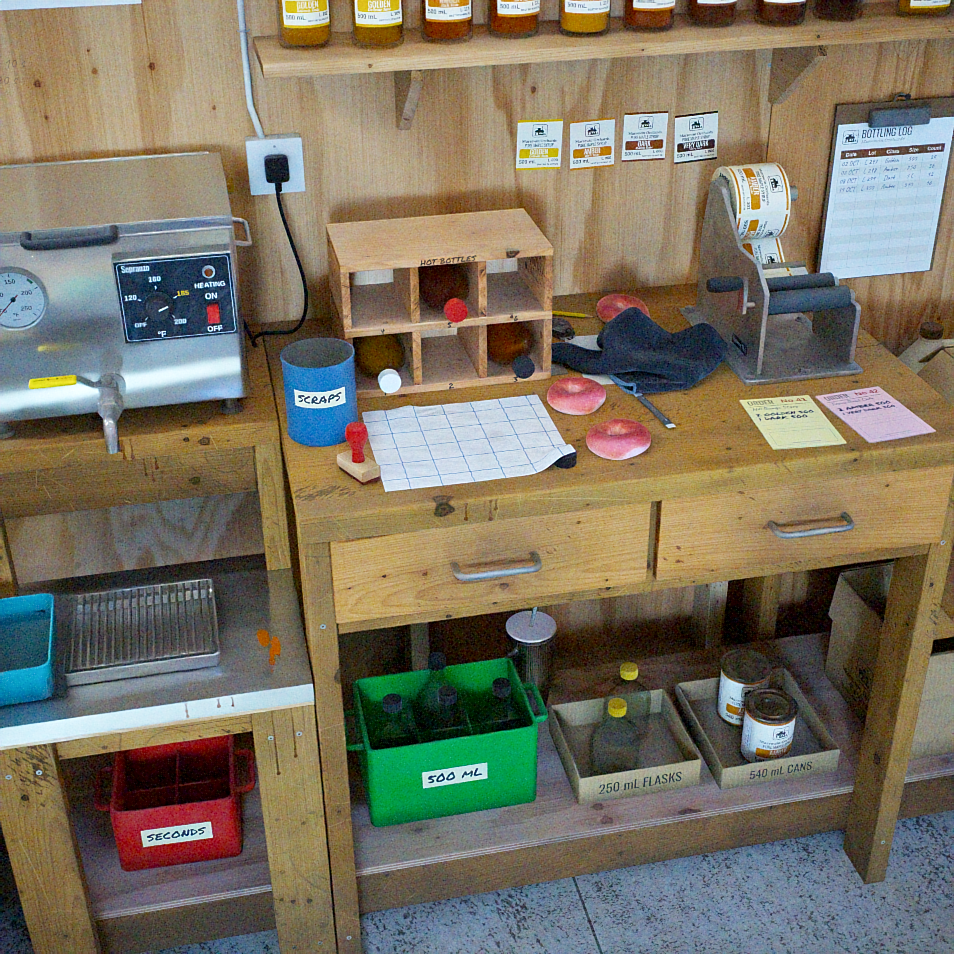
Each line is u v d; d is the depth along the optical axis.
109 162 1.968
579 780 2.258
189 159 1.978
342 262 1.867
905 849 2.393
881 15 2.079
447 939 2.227
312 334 2.170
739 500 1.824
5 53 1.926
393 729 2.386
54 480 1.909
